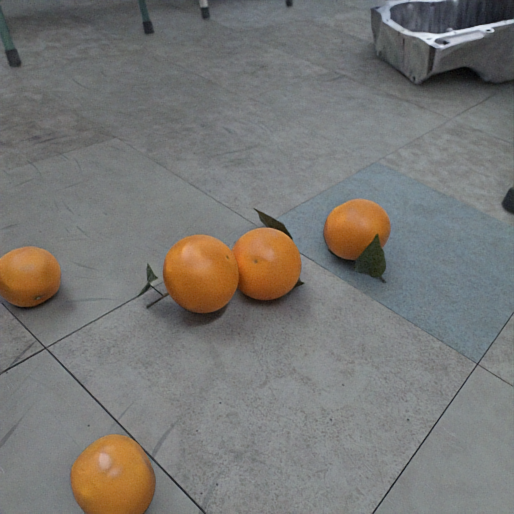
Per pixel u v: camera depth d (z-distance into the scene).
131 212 0.665
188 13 1.424
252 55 1.222
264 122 0.939
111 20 1.282
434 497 0.417
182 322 0.527
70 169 0.725
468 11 1.347
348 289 0.603
